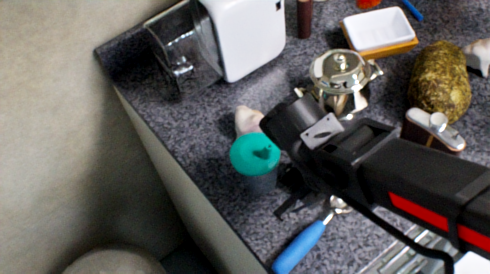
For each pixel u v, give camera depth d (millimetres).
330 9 1045
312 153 516
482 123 845
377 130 464
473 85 892
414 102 820
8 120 938
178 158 875
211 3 806
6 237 1148
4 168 1009
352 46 930
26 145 1005
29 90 923
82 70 970
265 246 765
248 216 797
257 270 843
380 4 1036
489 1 1006
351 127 483
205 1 814
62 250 1318
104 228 1374
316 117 535
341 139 471
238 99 935
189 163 867
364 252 742
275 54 957
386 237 751
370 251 742
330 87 796
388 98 897
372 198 447
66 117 1023
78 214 1260
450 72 799
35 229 1194
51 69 923
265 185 825
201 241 1464
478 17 984
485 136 830
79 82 984
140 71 1006
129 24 968
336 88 795
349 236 759
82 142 1100
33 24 841
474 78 901
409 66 934
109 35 955
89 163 1160
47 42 881
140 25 973
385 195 422
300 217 786
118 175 1258
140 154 1258
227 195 823
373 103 895
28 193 1099
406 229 755
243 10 822
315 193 648
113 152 1187
